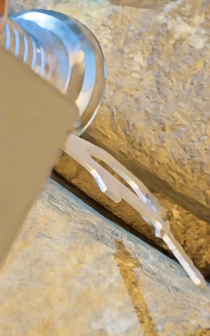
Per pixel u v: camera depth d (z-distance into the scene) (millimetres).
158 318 230
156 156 251
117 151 267
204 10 250
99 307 238
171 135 244
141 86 252
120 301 236
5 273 255
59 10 273
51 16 203
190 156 241
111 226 262
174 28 252
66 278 246
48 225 253
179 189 259
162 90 248
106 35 262
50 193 270
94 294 240
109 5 265
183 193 261
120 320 235
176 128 243
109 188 179
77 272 245
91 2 268
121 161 282
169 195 283
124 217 330
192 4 252
